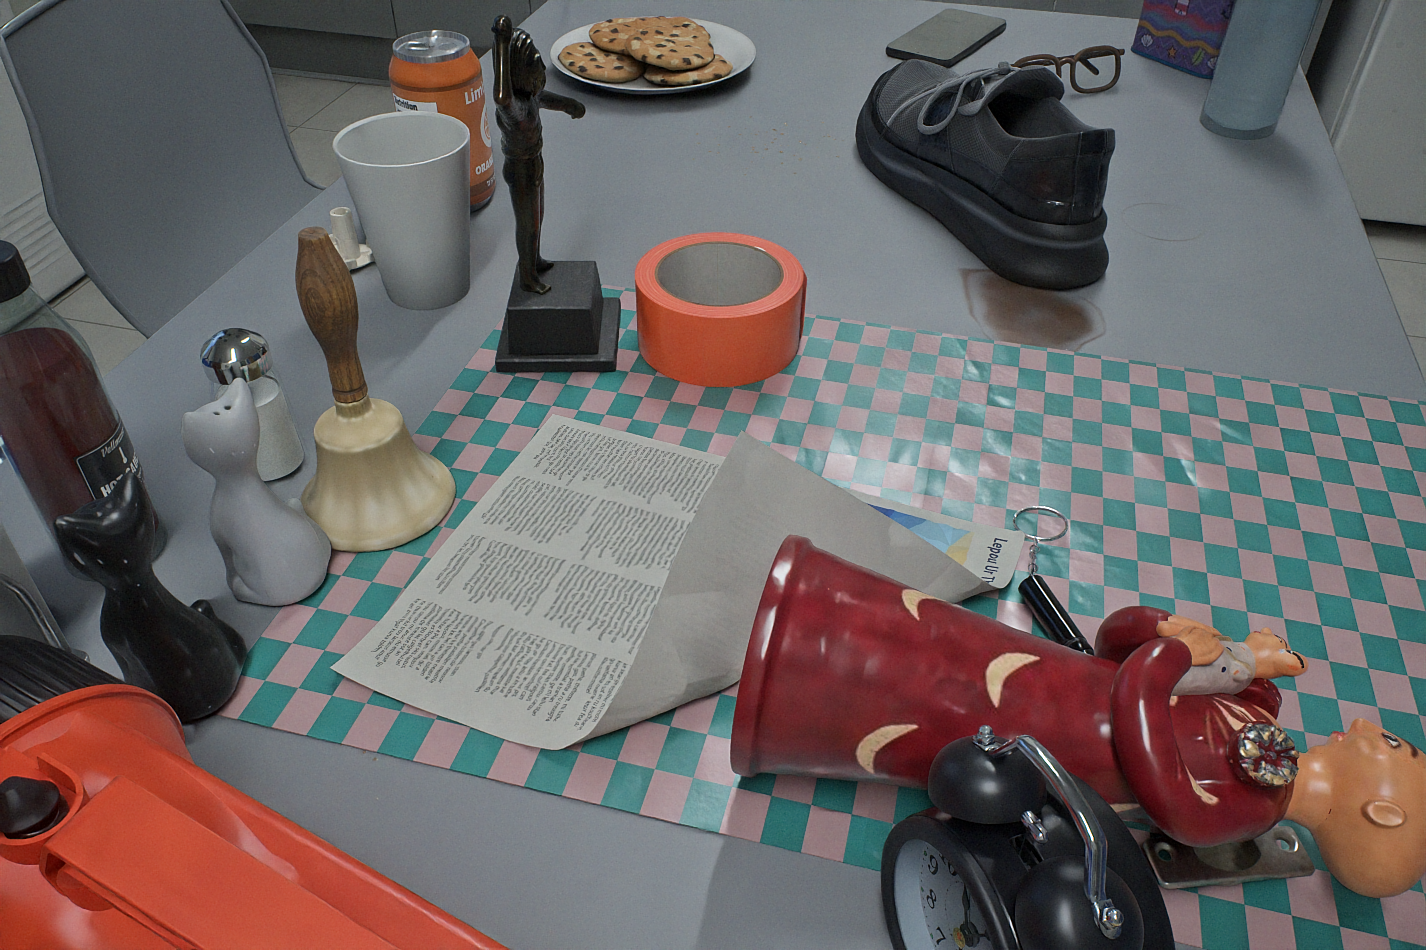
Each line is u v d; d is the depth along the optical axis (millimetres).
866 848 443
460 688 502
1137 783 382
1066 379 691
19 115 1981
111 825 285
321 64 3019
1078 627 533
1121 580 558
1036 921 314
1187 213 865
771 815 454
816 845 444
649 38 1047
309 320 516
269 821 341
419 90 785
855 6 1242
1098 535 583
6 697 342
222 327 732
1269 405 672
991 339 728
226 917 275
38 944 298
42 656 370
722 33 1123
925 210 867
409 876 434
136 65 1169
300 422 655
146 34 1181
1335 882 433
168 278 1197
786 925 419
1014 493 608
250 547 518
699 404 668
